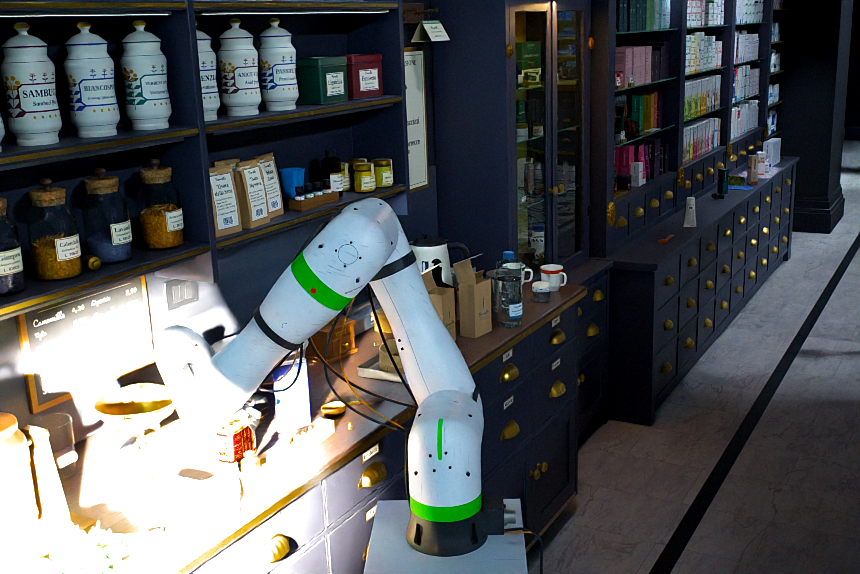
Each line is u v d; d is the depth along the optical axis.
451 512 1.779
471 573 1.733
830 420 4.483
